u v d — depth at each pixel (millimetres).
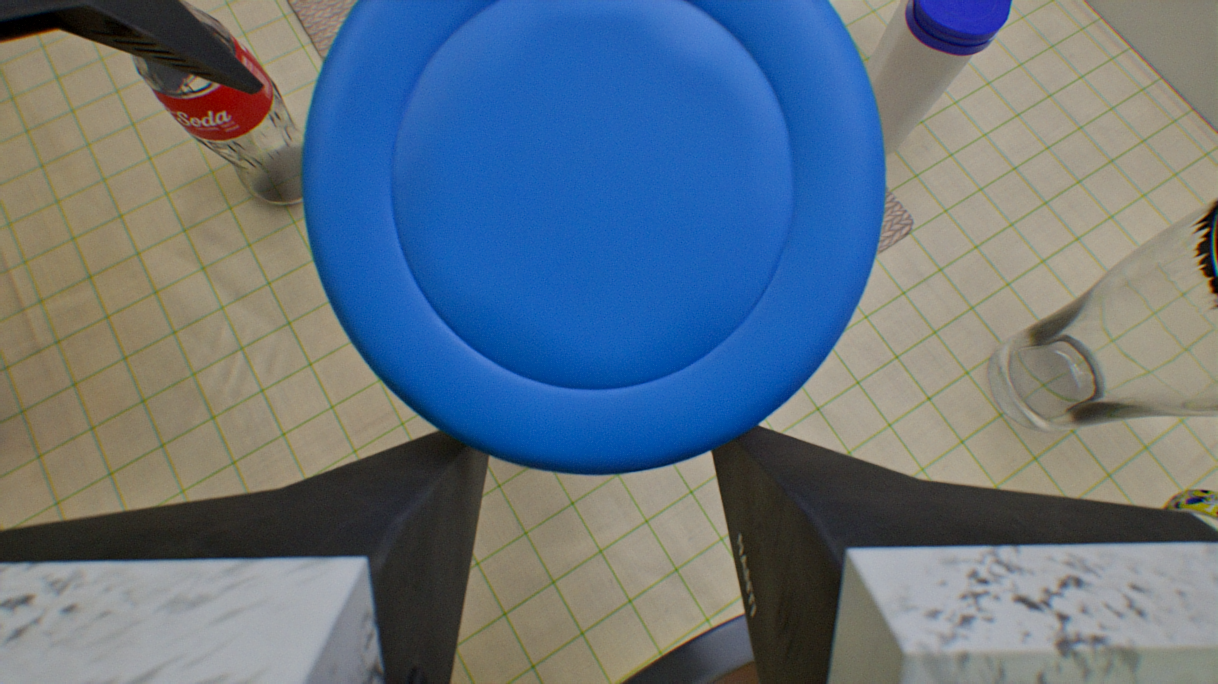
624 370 79
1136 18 460
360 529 61
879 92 389
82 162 427
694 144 76
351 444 378
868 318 408
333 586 51
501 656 348
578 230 78
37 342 392
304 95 446
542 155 77
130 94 443
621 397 80
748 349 79
